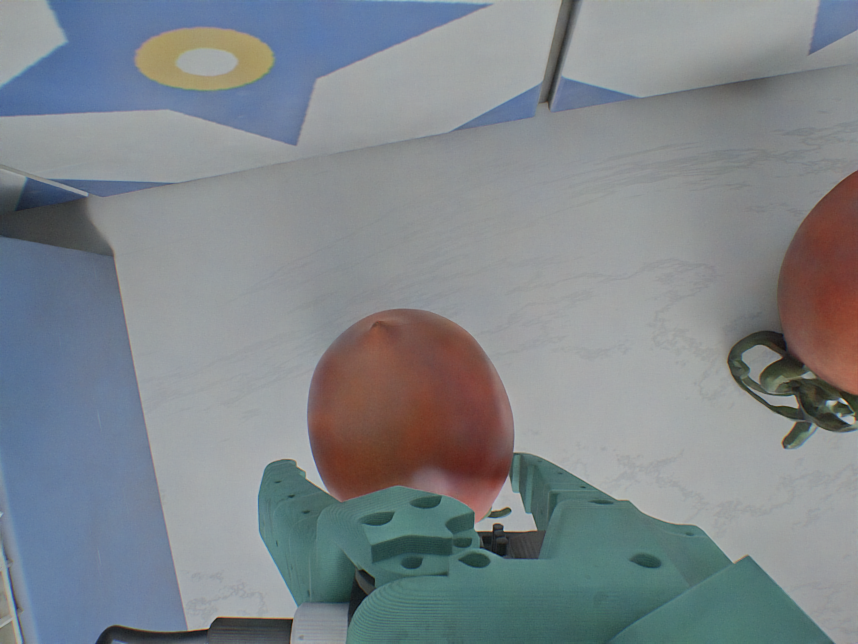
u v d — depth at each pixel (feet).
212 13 0.350
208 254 0.674
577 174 0.640
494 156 0.647
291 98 0.487
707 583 0.232
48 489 0.511
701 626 0.216
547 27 0.432
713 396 0.626
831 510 0.615
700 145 0.629
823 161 0.618
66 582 0.508
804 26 0.492
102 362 0.622
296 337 0.665
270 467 0.504
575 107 0.619
